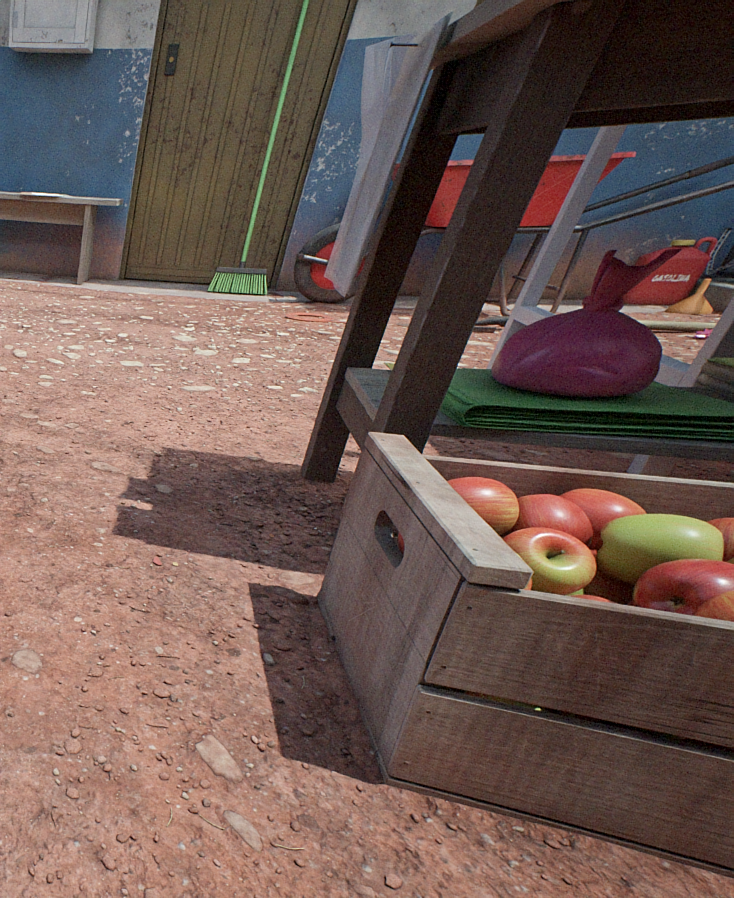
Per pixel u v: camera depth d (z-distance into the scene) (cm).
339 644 91.7
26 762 72.1
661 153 355.6
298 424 182.7
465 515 71.0
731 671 61.6
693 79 84.0
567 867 68.0
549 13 83.3
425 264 389.4
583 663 63.8
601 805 68.8
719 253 364.9
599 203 350.8
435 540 70.1
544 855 68.8
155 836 65.0
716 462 167.1
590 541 82.5
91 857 63.0
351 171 381.4
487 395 107.9
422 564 71.6
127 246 425.6
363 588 86.1
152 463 152.3
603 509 85.3
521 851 69.0
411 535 75.1
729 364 122.0
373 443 91.2
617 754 66.5
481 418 104.2
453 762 70.4
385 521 85.5
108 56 389.0
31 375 215.5
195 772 72.7
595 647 63.0
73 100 400.3
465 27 97.7
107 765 71.9
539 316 205.3
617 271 103.6
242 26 376.6
